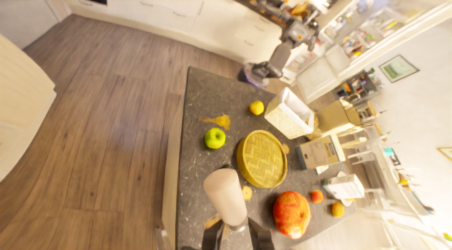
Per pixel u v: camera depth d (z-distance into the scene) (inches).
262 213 20.17
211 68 82.96
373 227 93.00
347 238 73.93
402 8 49.80
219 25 71.84
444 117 89.10
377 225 97.13
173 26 70.96
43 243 26.77
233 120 25.45
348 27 72.66
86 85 48.25
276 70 64.33
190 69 26.27
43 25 46.08
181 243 14.35
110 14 59.98
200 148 20.52
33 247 26.10
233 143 23.36
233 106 26.92
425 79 97.89
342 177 26.42
